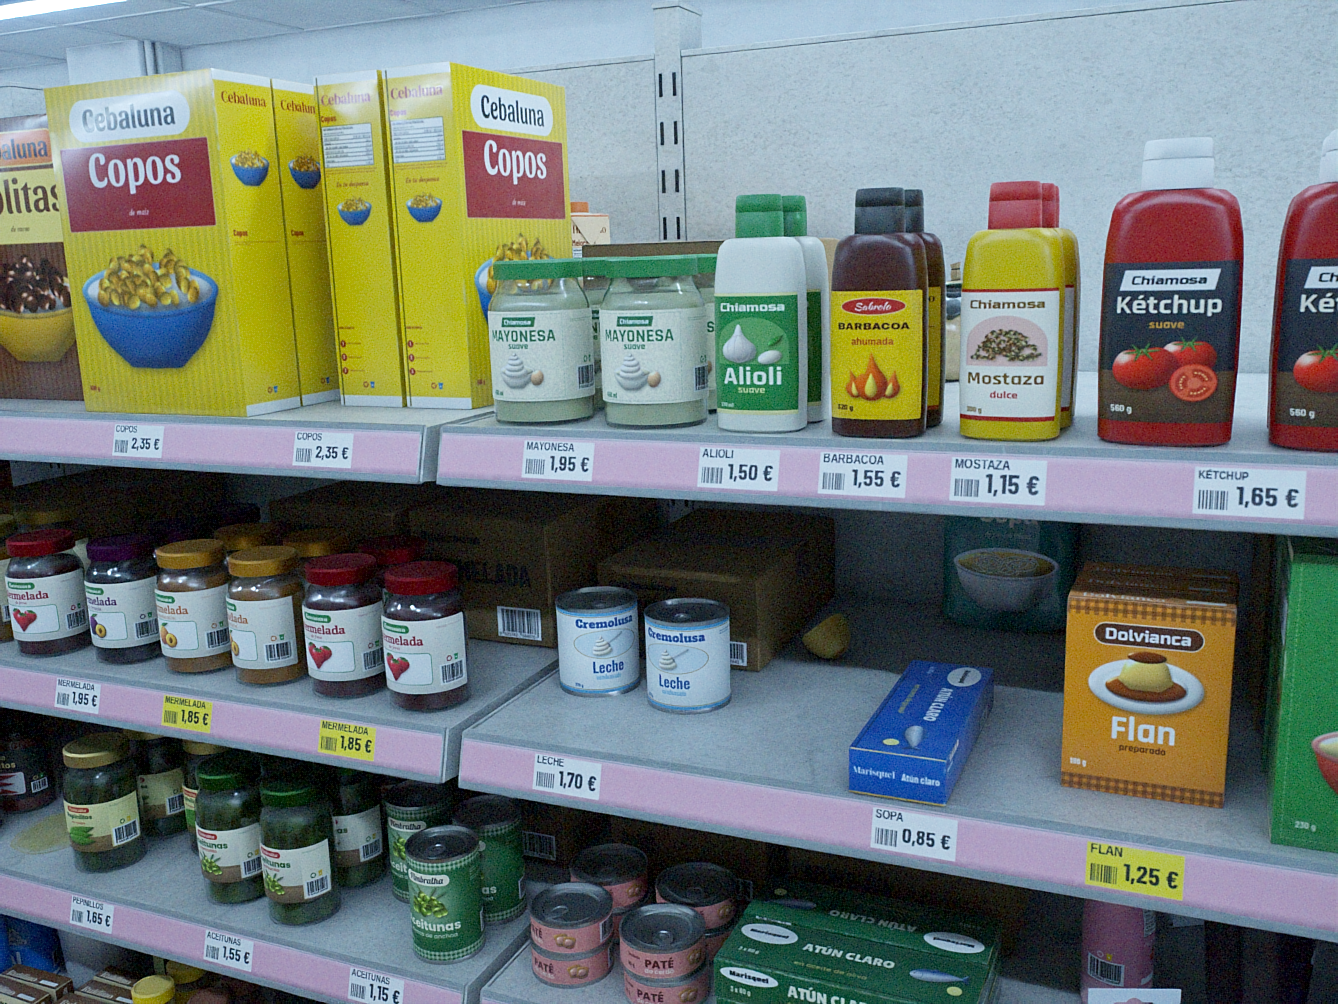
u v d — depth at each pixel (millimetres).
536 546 1168
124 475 1627
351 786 1187
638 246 1061
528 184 1101
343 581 1047
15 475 1794
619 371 887
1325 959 1038
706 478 838
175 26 4235
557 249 1156
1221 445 750
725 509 1370
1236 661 1089
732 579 1089
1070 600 823
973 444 768
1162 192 723
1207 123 1098
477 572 1199
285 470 987
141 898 1201
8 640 1267
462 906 1067
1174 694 808
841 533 1320
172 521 1266
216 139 988
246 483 1652
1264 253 1101
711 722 988
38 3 3468
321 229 1109
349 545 1187
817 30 3648
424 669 1016
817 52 1226
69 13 3955
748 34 3734
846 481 798
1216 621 788
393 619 1018
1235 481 705
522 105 1084
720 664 1010
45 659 1202
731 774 888
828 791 858
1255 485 701
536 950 1039
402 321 1049
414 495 1306
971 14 3464
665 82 1295
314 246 1102
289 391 1080
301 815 1126
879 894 1093
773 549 1181
